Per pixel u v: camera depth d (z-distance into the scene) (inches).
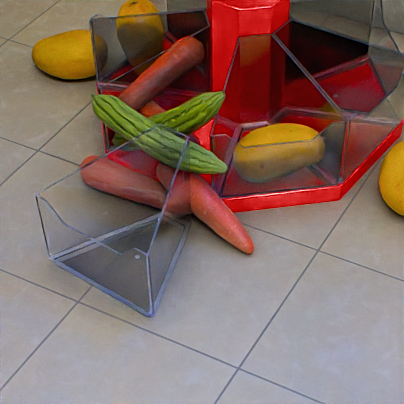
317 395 36.08
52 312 39.17
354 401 35.87
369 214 43.32
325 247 41.81
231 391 36.24
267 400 35.93
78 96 50.02
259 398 36.00
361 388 36.30
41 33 54.45
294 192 43.17
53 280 40.48
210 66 46.04
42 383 36.57
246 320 38.80
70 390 36.32
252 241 41.31
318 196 43.62
